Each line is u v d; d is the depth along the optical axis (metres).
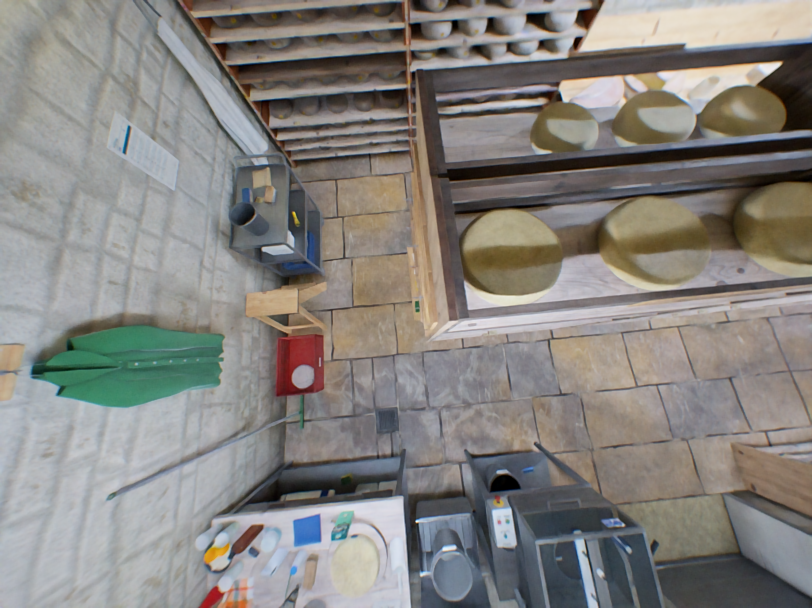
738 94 0.840
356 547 1.327
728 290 0.581
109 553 1.014
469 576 1.473
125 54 1.261
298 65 2.064
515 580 1.448
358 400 2.394
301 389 2.409
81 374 0.891
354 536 1.362
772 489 2.023
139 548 1.117
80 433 0.962
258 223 1.726
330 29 1.769
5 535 0.774
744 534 2.058
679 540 2.114
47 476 0.870
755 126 0.809
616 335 2.513
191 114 1.629
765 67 2.264
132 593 1.076
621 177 0.671
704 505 2.171
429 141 0.701
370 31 1.886
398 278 2.672
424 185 0.864
